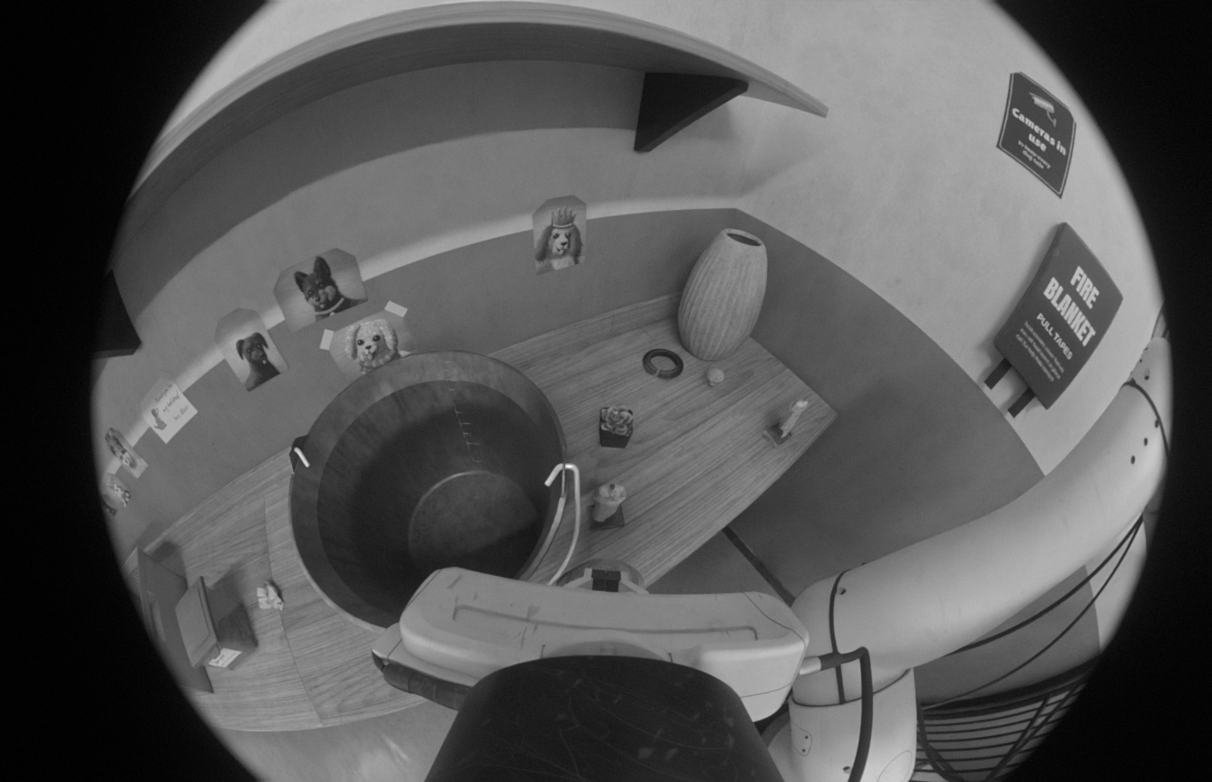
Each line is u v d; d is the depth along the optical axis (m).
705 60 0.202
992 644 0.331
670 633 0.128
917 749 0.282
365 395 0.327
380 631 0.163
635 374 0.707
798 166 0.535
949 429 0.477
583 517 0.492
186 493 0.190
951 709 0.371
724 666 0.095
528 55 0.227
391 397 0.357
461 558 0.411
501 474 0.507
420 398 0.385
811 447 0.833
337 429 0.296
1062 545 0.062
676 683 0.063
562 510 0.263
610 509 0.436
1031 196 0.165
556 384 0.662
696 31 0.309
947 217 0.338
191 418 0.187
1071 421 0.204
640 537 0.482
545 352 0.676
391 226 0.329
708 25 0.302
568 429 0.596
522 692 0.056
